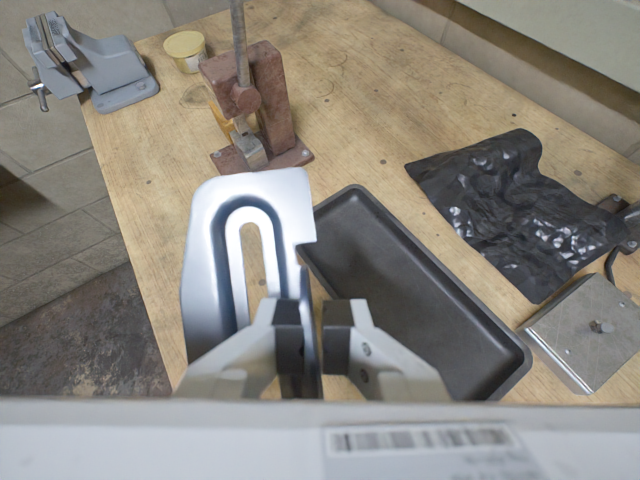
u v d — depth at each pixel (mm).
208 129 539
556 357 301
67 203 1048
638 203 357
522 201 417
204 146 518
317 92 573
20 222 1008
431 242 400
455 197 416
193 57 599
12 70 721
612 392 304
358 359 80
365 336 76
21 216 994
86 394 1150
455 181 420
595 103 453
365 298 365
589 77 443
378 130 512
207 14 855
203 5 834
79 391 1157
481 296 361
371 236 407
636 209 359
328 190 454
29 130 830
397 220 398
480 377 315
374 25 682
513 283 363
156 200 464
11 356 1239
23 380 1189
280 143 458
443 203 417
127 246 426
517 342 315
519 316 347
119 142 536
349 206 434
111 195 475
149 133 543
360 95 562
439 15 600
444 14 590
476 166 419
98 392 1151
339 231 414
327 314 86
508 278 366
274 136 440
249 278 390
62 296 1360
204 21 738
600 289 329
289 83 593
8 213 964
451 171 422
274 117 414
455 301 355
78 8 704
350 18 704
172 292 387
